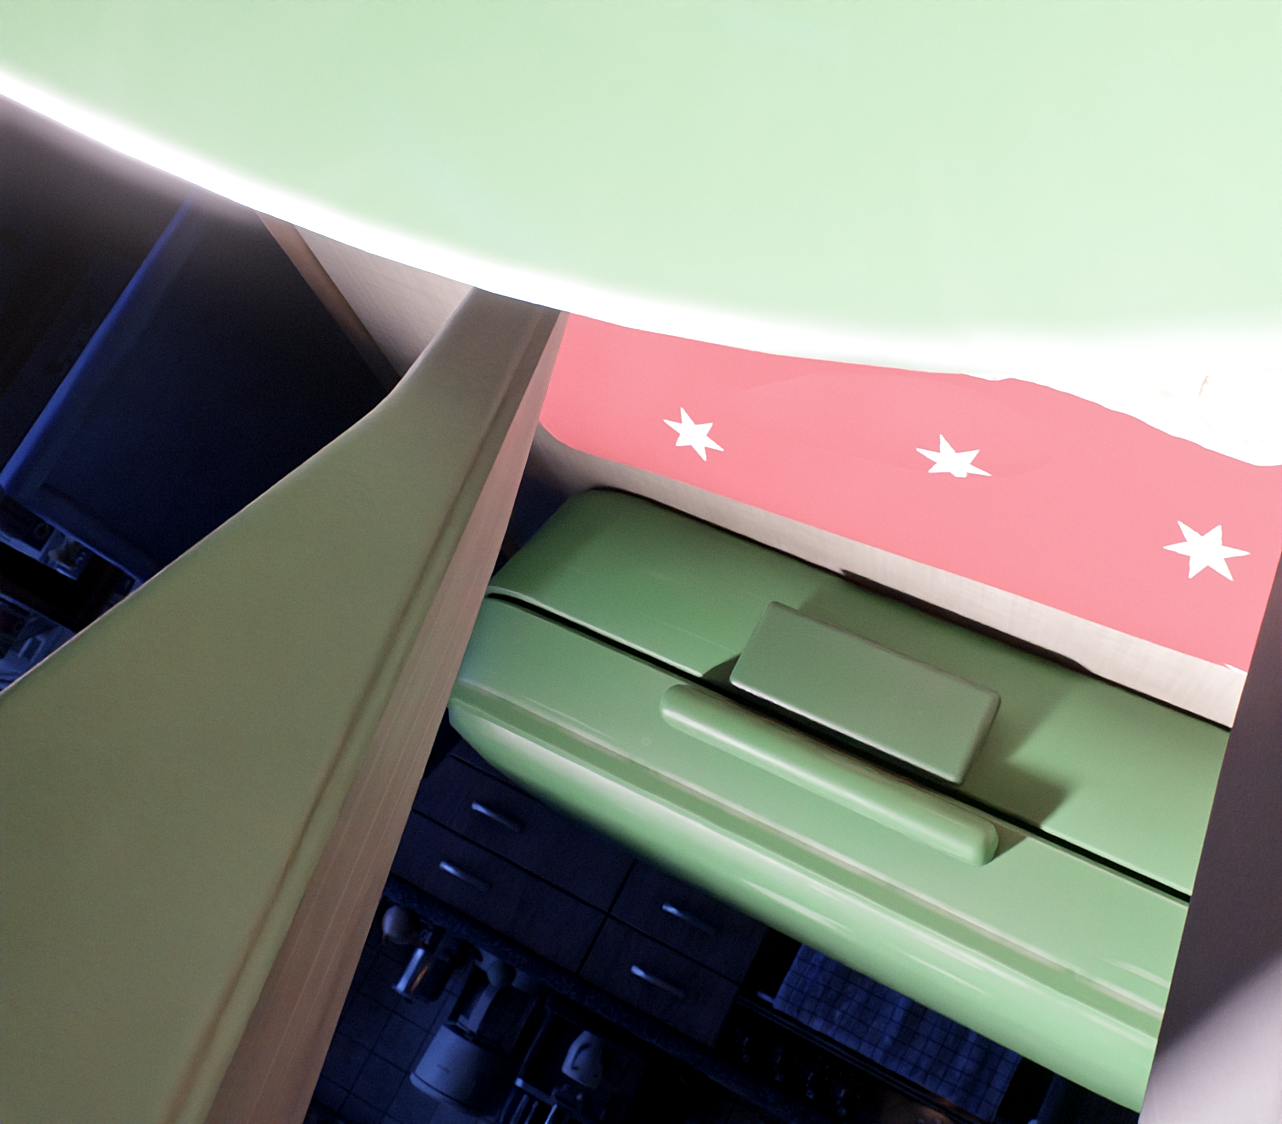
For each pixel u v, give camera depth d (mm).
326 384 452
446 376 85
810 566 315
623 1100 3113
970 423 207
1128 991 262
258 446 439
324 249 286
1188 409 137
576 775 308
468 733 328
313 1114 3360
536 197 76
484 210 77
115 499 385
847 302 64
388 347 324
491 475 83
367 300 302
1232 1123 102
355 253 280
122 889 61
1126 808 273
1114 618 221
